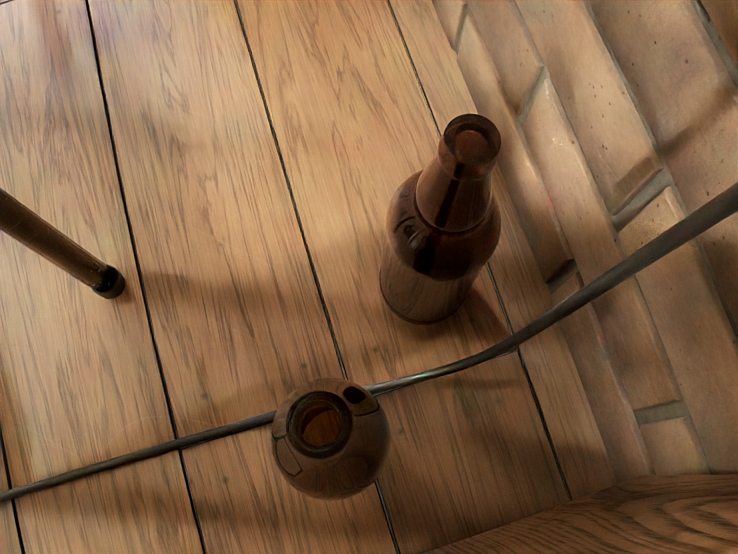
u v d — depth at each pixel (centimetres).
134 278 53.7
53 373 51.5
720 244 29.2
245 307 53.2
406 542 48.7
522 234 55.3
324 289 53.7
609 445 49.0
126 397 51.1
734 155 26.5
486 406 51.5
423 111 58.2
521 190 52.6
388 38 60.2
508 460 50.4
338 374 51.9
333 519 49.1
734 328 30.7
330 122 57.7
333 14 60.8
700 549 21.9
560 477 50.1
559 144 43.2
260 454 50.2
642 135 33.5
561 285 50.5
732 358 30.6
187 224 55.0
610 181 37.9
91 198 55.5
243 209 55.4
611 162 37.1
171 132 57.2
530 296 53.9
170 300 53.2
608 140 36.7
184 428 50.6
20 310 52.8
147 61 59.1
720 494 29.2
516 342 39.1
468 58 55.5
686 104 28.7
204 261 54.2
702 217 19.9
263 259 54.3
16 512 48.9
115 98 58.0
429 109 58.7
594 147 38.6
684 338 34.6
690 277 32.4
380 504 49.4
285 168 56.5
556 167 44.7
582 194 42.0
